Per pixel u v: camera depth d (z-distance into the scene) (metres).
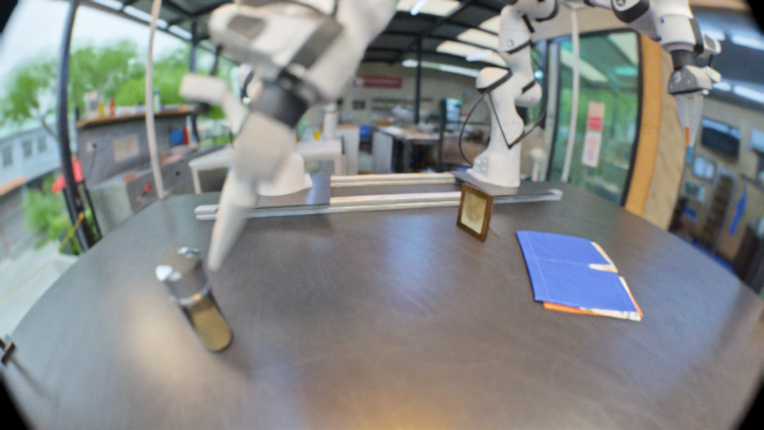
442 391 0.178
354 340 0.239
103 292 0.202
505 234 0.482
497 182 0.731
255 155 0.125
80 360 0.080
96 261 0.262
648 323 0.181
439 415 0.154
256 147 0.125
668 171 0.943
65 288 0.154
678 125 0.765
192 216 0.524
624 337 0.180
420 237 0.470
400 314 0.279
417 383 0.188
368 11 0.155
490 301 0.294
